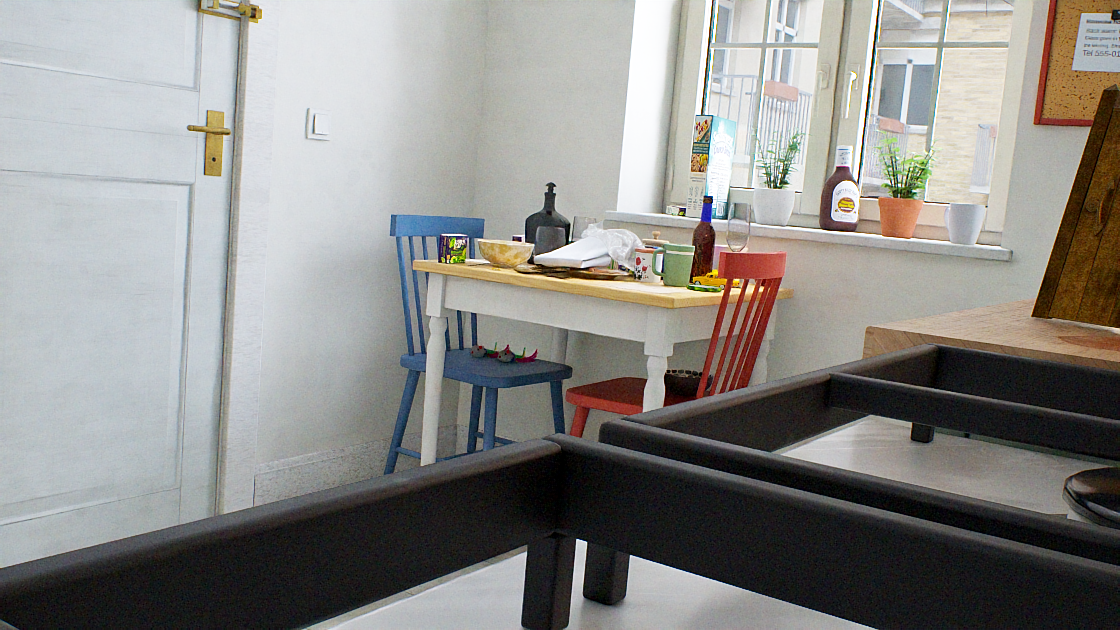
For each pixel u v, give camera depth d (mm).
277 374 2961
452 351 3182
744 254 2493
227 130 2649
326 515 167
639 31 3220
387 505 179
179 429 2729
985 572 176
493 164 3505
